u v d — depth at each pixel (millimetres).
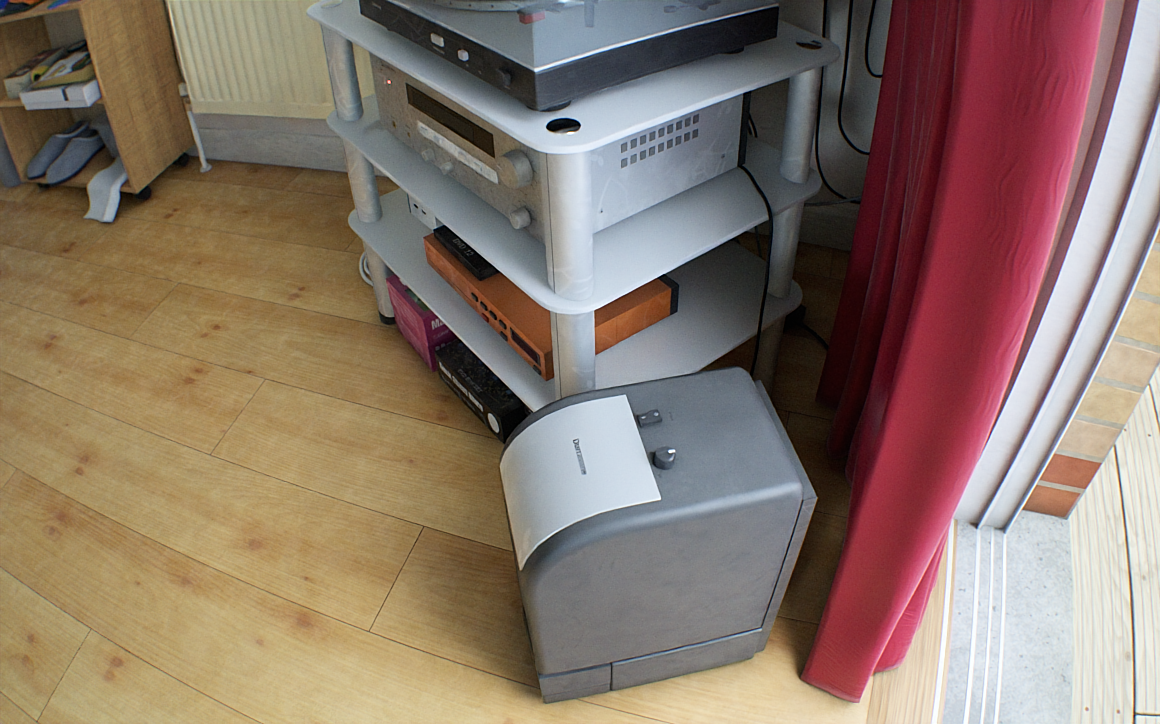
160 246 1734
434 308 1166
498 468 1249
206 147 2004
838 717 929
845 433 1194
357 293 1568
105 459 1263
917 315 707
